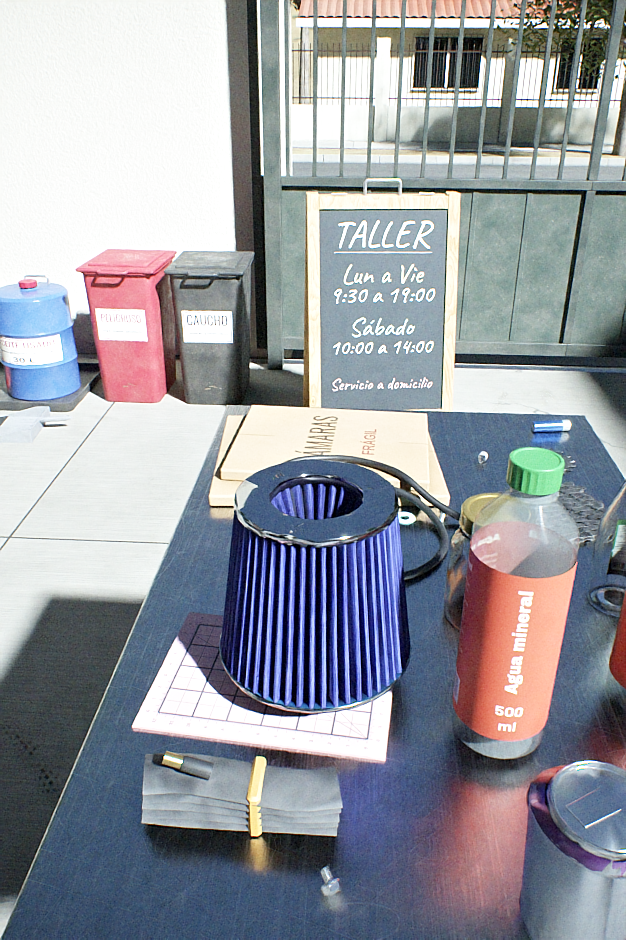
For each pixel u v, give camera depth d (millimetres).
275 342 3621
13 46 3279
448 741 540
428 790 503
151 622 655
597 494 861
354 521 499
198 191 3502
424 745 536
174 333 3447
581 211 3391
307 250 2619
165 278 3225
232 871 451
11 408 3202
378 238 2625
